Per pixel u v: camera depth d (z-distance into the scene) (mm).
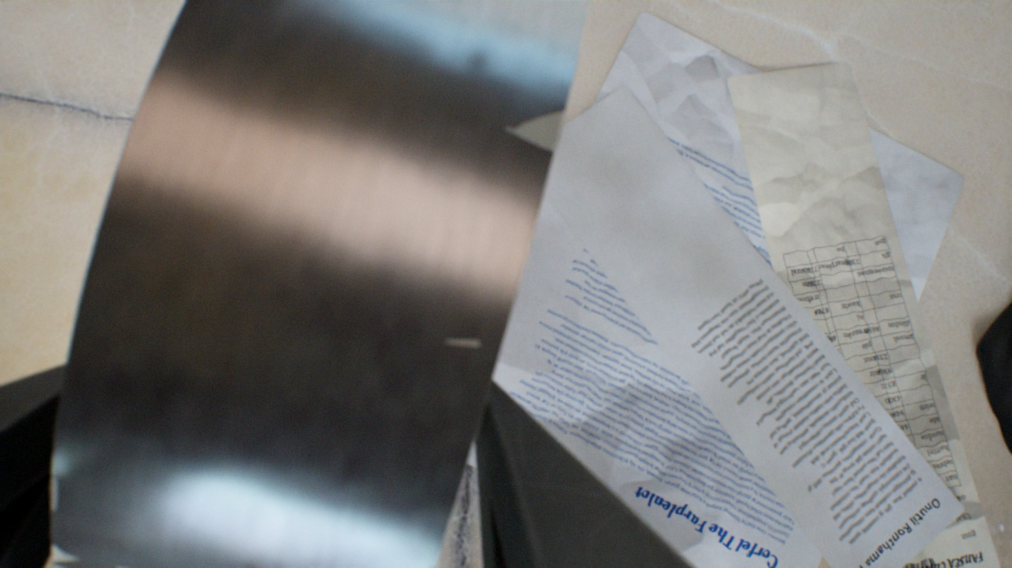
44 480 91
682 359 417
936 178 455
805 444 415
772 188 442
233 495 82
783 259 435
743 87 453
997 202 457
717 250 431
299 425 80
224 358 79
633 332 418
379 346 79
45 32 415
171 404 79
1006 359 433
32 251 392
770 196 441
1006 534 419
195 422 80
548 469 86
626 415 408
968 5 481
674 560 72
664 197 434
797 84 457
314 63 82
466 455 81
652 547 74
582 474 86
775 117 451
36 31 414
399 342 79
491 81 85
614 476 402
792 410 418
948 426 427
